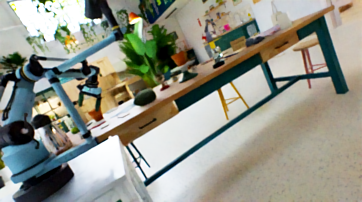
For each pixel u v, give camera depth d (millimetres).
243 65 1613
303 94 2411
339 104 1921
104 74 6332
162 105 1299
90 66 1169
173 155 2422
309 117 1928
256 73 4184
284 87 2286
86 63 1070
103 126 1312
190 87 1374
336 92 2099
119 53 8629
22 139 710
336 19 4760
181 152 2401
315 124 1792
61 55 7847
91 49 746
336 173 1275
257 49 1587
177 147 2576
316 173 1328
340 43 3591
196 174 1871
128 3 8777
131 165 1059
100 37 8321
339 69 2019
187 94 1432
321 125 1746
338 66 2014
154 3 7478
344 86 2046
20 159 698
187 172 1965
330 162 1363
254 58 1653
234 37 6423
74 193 632
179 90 1362
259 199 1327
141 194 1082
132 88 8825
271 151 1710
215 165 1869
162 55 6518
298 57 3917
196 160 2091
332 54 1983
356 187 1163
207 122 2900
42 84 7623
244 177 1567
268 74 2669
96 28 8304
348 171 1260
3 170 5122
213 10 7430
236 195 1439
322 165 1366
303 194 1231
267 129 2047
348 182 1200
